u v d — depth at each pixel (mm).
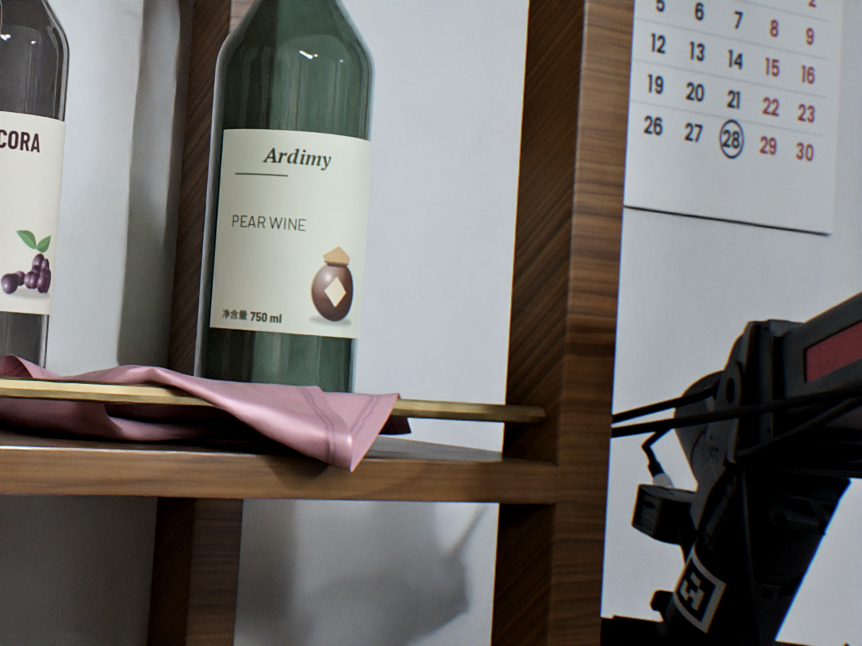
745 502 1028
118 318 1140
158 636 1117
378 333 1248
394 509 1252
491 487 878
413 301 1265
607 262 921
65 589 1115
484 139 1303
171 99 1164
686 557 1143
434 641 1268
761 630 1088
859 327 924
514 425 924
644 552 1379
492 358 1302
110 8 1141
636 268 1381
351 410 835
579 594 906
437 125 1280
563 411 904
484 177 1302
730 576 1079
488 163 1304
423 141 1273
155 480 778
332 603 1223
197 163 1134
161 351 1156
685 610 1105
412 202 1267
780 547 1062
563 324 907
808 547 1065
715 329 1425
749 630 1000
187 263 1132
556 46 928
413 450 919
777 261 1465
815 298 1488
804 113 1477
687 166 1404
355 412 835
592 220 916
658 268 1393
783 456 1060
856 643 1506
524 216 932
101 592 1129
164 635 1113
